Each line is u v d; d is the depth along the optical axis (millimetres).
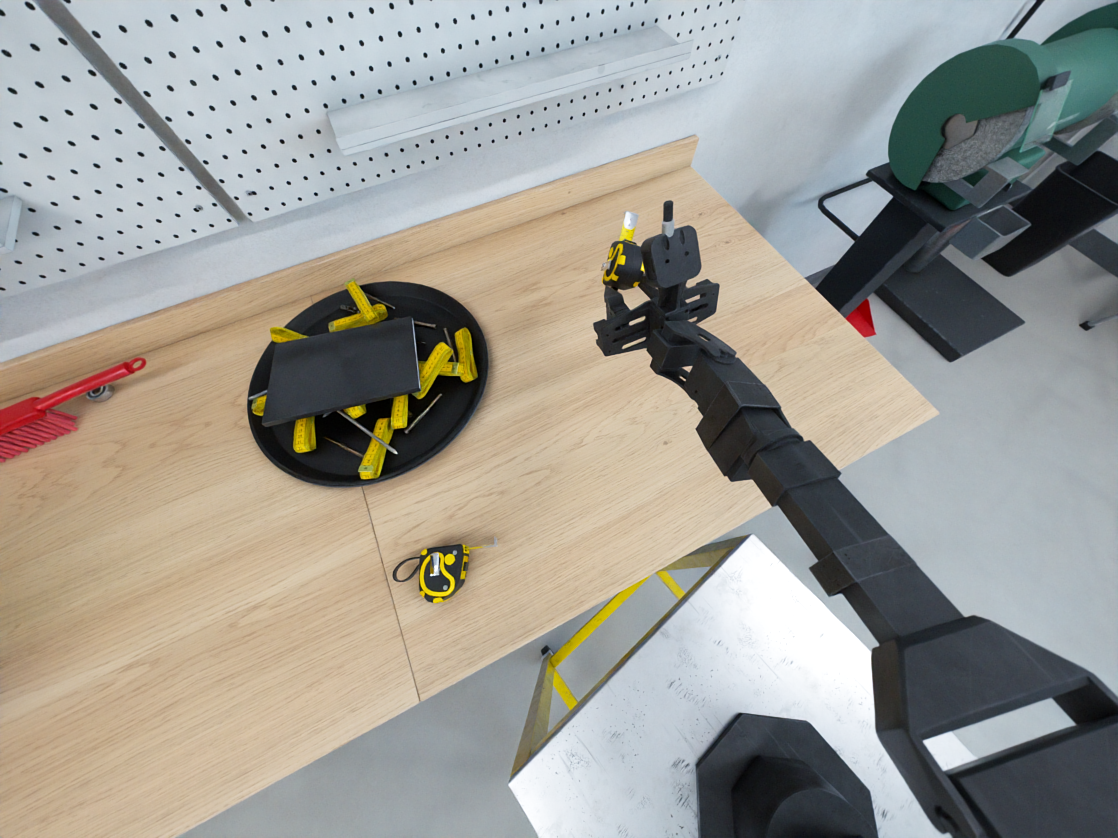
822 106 922
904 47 882
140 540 535
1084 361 1679
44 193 452
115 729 445
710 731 465
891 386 624
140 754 435
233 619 492
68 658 476
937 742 458
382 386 565
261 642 481
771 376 634
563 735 465
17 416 549
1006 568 1330
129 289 593
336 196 595
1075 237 1686
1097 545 1358
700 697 479
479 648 475
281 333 633
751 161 972
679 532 531
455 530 536
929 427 1556
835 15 738
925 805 166
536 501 552
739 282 721
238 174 518
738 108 819
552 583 506
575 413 610
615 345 432
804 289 712
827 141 1039
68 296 565
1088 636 1241
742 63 735
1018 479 1462
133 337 637
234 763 431
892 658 191
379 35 467
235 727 445
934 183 863
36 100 394
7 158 417
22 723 448
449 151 614
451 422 601
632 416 606
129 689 461
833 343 660
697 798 436
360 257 699
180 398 630
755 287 715
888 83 957
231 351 668
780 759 442
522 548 525
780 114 885
